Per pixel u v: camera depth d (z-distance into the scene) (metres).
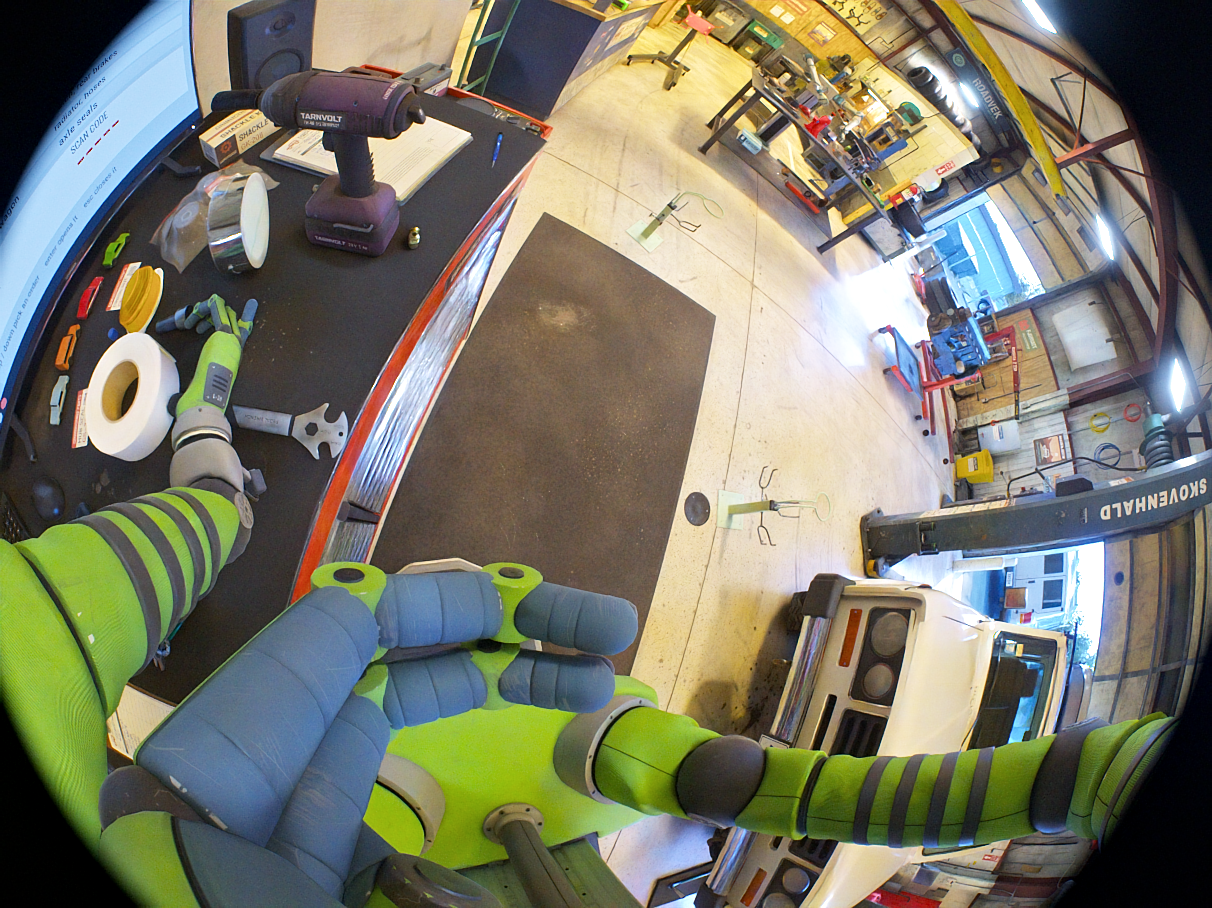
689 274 2.256
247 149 0.348
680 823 1.574
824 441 2.583
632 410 1.870
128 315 0.229
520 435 1.608
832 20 3.370
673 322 2.100
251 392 0.353
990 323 4.533
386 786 0.306
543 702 0.075
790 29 4.070
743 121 3.462
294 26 0.217
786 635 2.104
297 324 0.389
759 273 2.627
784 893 0.769
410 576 0.073
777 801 0.262
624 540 1.731
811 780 0.261
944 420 4.442
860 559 2.606
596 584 1.636
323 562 0.512
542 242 1.825
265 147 0.366
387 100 0.227
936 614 1.052
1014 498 1.694
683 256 2.271
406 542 1.339
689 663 1.773
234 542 0.226
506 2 1.107
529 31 1.312
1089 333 2.353
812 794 0.243
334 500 0.439
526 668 0.077
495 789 0.397
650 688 0.530
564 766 0.422
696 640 1.813
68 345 0.167
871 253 4.259
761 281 2.613
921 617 1.025
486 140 0.556
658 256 2.170
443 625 0.071
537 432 1.643
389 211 0.406
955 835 0.108
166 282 0.289
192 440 0.219
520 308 1.707
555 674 0.077
